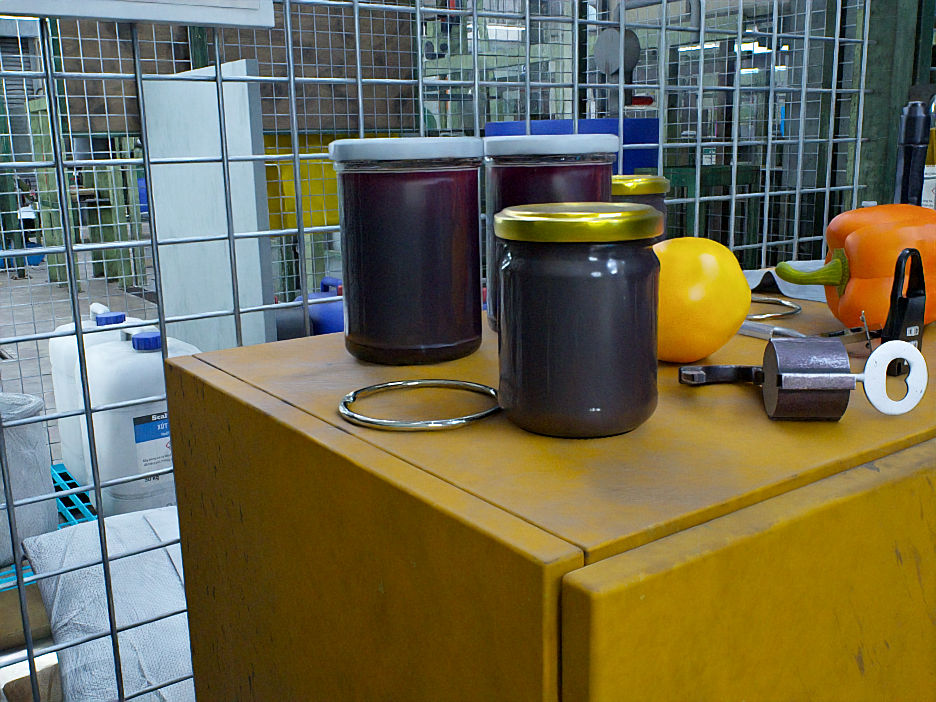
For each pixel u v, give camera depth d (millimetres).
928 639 373
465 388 455
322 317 2735
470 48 16384
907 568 354
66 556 1040
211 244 2323
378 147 474
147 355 2105
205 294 2411
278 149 2995
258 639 476
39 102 6777
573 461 351
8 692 1104
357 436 388
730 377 454
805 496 320
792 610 313
